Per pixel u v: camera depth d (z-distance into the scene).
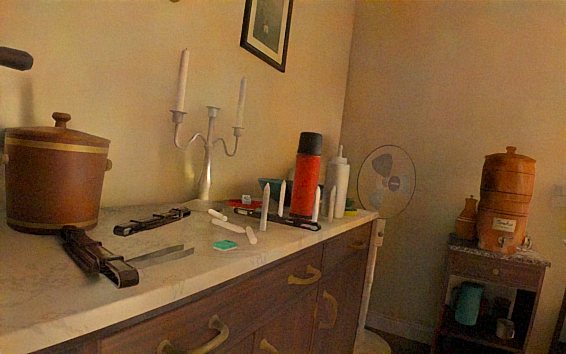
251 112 1.265
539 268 1.296
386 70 2.064
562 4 1.547
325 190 1.034
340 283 1.033
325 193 1.032
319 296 0.864
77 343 0.277
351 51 2.183
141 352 0.348
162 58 0.862
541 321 1.599
